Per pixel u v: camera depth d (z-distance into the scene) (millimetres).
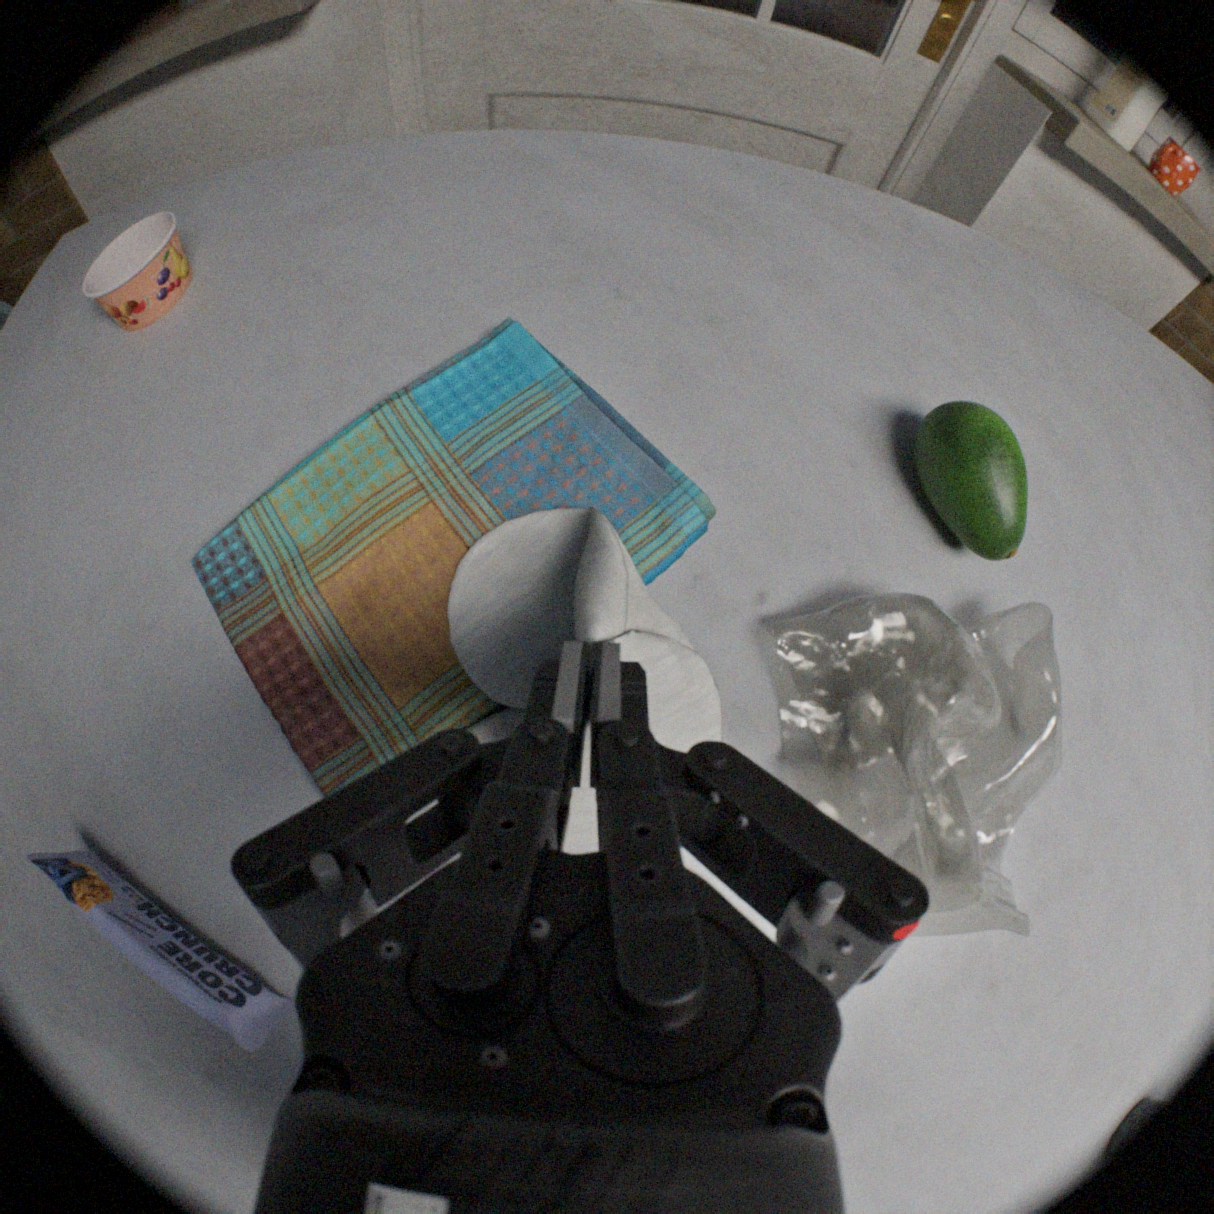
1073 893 255
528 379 289
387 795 98
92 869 175
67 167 341
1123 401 402
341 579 253
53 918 177
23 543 239
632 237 353
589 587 183
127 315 273
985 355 371
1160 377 447
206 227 331
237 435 279
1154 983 233
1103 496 351
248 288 312
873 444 323
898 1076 215
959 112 536
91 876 169
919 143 629
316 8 299
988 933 245
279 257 323
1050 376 382
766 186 398
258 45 322
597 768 119
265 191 348
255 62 346
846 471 315
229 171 359
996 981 236
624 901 76
